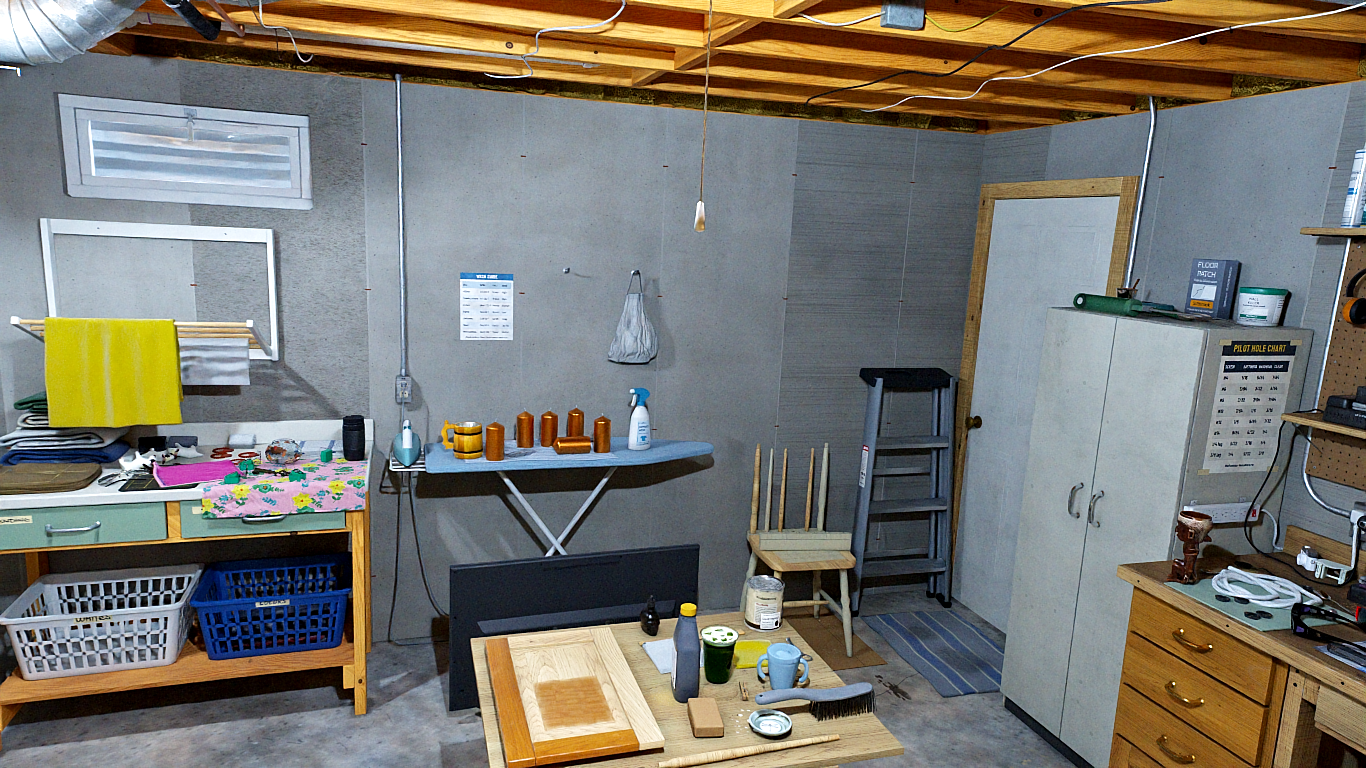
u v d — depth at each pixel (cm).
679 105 380.6
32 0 212.8
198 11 226.9
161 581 335.2
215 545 350.1
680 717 200.5
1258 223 287.7
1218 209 301.1
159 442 328.4
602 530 398.3
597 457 348.1
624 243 375.5
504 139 352.6
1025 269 392.6
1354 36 210.9
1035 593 327.0
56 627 325.5
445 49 283.1
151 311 327.6
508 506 382.8
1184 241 313.7
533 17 231.8
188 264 328.2
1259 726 224.1
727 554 420.1
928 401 437.3
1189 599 237.4
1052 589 318.5
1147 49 242.6
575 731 187.5
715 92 332.4
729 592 424.4
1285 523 280.4
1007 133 402.6
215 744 302.6
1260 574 250.9
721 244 388.7
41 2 213.2
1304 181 273.7
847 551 382.2
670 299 386.6
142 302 326.2
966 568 437.2
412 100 339.9
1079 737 307.7
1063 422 311.8
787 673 210.4
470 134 348.5
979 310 422.9
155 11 241.7
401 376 355.3
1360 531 247.5
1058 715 317.1
